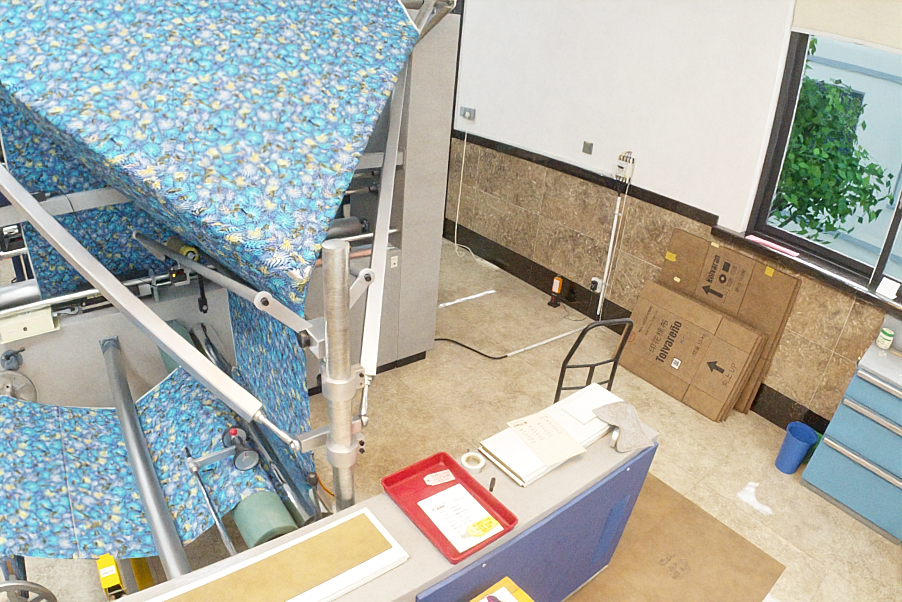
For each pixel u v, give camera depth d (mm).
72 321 1958
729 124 2852
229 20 1471
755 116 2711
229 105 1334
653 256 3493
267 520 1324
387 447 2643
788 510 2350
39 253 1950
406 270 2981
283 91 1439
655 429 2913
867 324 2430
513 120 4253
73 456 1436
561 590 1756
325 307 1080
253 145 1312
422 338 3281
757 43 2572
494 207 4657
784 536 2198
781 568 2024
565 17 3574
